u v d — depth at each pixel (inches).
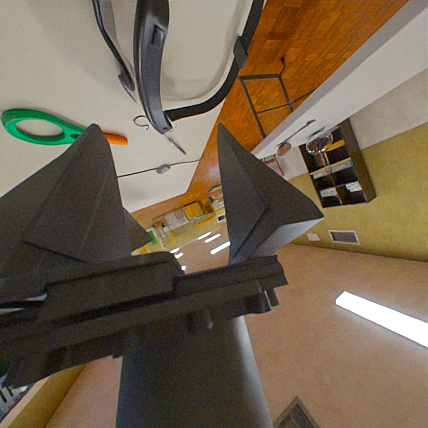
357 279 89.24
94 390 93.11
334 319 72.93
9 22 4.66
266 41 37.91
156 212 241.35
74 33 5.43
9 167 9.74
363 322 66.47
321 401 49.70
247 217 2.72
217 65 9.06
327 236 128.99
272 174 2.44
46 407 87.75
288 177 139.60
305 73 57.42
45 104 7.19
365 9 41.29
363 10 41.32
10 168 9.84
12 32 4.85
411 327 56.03
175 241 319.61
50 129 8.47
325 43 47.04
